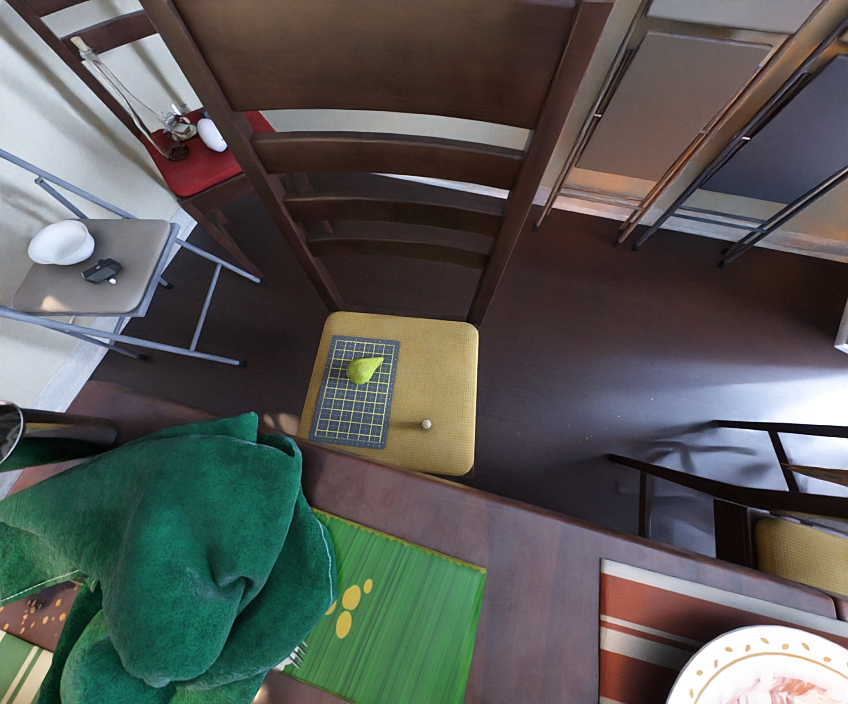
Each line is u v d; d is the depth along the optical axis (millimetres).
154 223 801
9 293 872
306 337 1157
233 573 222
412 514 274
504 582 255
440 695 226
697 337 1146
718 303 1201
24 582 246
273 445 281
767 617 244
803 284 1231
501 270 501
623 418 1035
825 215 1130
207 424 277
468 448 568
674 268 1265
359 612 246
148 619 186
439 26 243
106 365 1120
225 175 863
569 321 1175
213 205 915
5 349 892
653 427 1024
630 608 246
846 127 800
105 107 977
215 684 210
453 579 253
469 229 443
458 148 335
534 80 261
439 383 611
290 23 250
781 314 1181
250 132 341
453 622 242
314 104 308
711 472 970
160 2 232
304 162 368
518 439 1012
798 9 658
